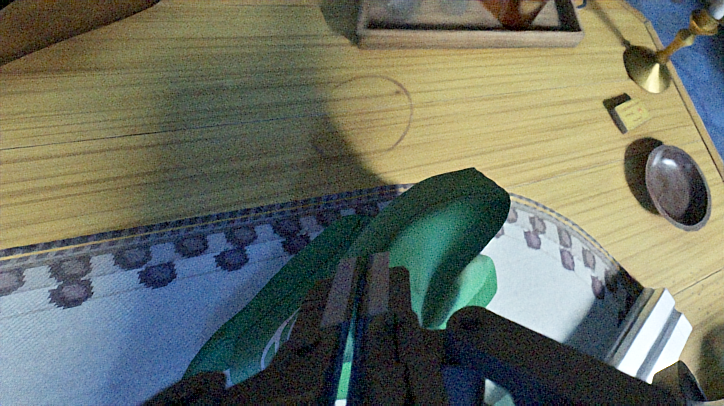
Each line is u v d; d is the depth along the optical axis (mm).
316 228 291
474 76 442
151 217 261
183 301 241
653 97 538
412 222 142
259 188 295
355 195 316
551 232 359
